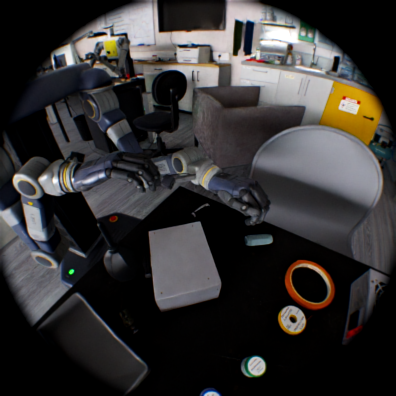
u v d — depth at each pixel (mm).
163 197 1589
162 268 283
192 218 434
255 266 353
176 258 296
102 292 313
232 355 247
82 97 542
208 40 2560
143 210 1475
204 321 283
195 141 1920
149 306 299
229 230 417
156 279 270
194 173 434
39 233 422
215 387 216
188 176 419
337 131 578
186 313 292
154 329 273
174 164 471
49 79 406
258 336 265
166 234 330
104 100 571
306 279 331
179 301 275
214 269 283
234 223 432
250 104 1702
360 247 1205
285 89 1965
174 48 2901
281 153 683
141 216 1428
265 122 1228
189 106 3001
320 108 1881
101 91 546
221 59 2608
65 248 534
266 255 371
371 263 1104
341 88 1638
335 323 269
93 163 321
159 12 2516
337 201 662
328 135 600
